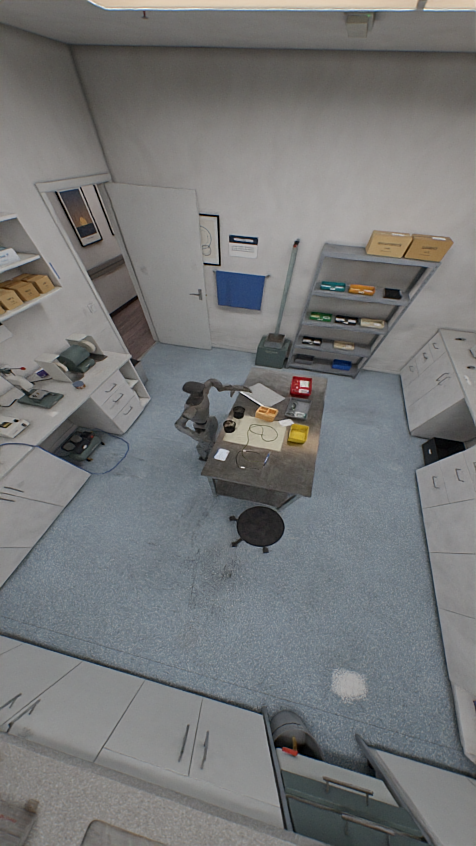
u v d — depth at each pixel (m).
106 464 2.507
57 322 2.188
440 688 1.564
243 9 0.916
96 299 2.510
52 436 2.518
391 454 2.712
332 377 3.541
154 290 3.099
